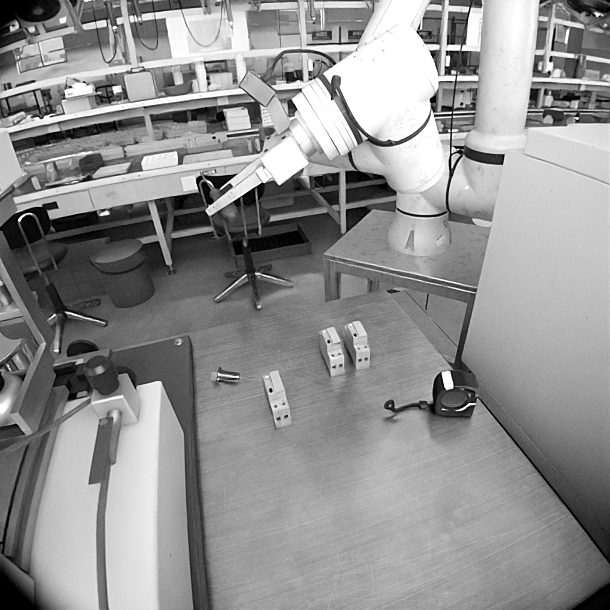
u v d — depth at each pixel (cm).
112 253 213.5
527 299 58.8
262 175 45.3
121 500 34.5
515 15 63.3
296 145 42.6
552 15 315.3
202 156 226.6
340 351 66.5
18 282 39.9
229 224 197.7
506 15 63.9
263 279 231.2
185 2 922.8
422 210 101.2
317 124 43.4
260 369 70.3
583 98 401.8
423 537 43.9
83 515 33.0
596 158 41.6
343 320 81.7
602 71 599.1
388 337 76.2
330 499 48.9
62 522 32.3
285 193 339.1
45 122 232.1
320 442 56.5
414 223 104.0
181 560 36.7
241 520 46.9
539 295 56.1
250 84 42.4
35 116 898.2
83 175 215.0
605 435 47.7
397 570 40.9
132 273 215.2
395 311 83.5
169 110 272.8
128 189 210.4
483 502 47.0
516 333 62.9
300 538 44.7
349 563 41.9
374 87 41.3
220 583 40.4
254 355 73.6
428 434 56.6
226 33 259.6
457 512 46.2
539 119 312.7
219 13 250.8
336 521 46.4
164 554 32.3
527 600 36.4
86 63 924.3
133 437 40.9
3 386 38.0
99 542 28.1
